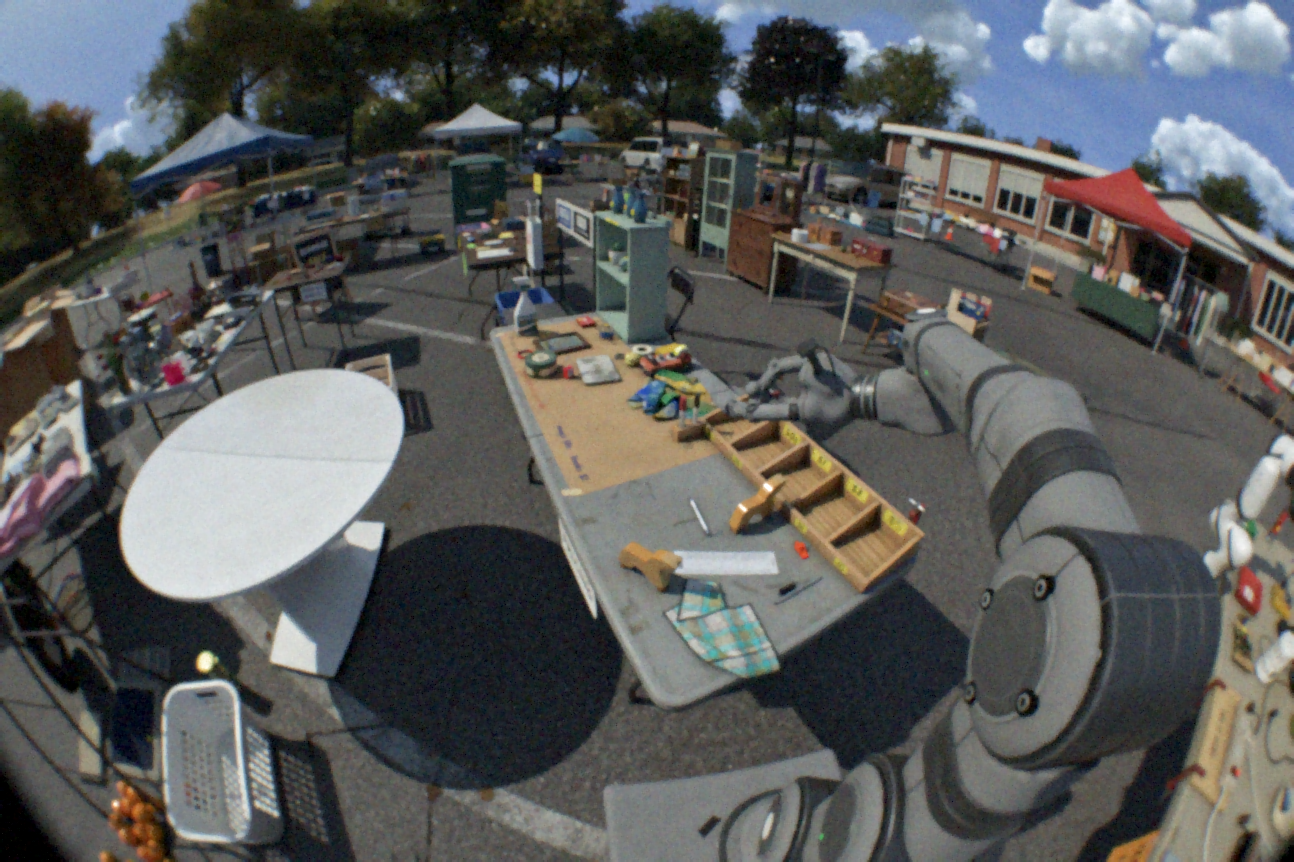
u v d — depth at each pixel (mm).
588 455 1298
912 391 483
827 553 978
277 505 911
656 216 1900
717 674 730
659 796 412
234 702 729
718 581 933
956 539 1908
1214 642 57
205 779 481
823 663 1389
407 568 1619
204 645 943
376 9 18821
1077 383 3571
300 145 6177
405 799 790
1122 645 74
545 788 941
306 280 2742
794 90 34123
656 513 1112
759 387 667
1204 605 67
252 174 36617
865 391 537
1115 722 66
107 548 1006
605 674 1342
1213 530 662
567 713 1191
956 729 146
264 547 782
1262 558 585
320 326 3740
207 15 10972
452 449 2360
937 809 120
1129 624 77
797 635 806
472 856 683
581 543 1007
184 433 1057
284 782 658
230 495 888
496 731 1089
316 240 3752
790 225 4700
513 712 1164
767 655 758
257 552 762
